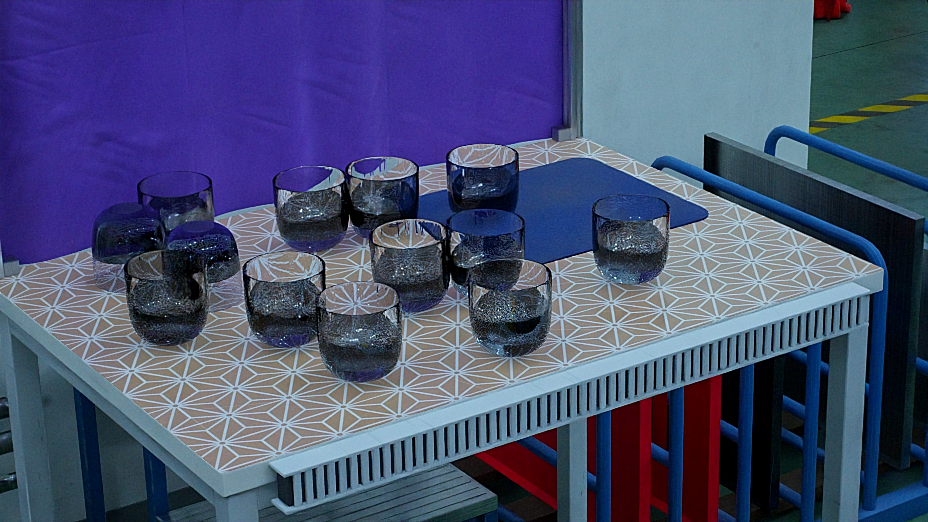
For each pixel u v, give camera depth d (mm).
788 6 4047
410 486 3285
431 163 2830
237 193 2684
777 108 4113
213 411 2167
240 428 2130
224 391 2209
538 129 2909
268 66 2643
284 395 2197
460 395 2189
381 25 2729
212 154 2643
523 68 2868
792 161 4179
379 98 2760
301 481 2064
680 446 3311
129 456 3536
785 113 4129
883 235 3625
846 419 2529
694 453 3502
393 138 2795
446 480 3299
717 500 3477
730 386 3613
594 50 3819
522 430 2197
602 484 3247
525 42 2856
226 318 2381
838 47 6221
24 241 2531
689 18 3920
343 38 2696
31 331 2406
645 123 3939
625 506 3453
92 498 3443
